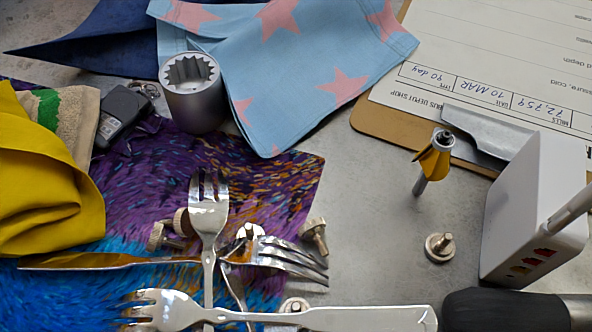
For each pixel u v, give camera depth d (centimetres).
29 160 29.3
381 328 23.5
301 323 24.0
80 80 37.2
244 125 33.3
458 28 39.6
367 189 31.5
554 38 38.9
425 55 37.9
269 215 30.3
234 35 36.9
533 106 34.8
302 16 37.5
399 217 30.3
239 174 32.1
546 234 20.8
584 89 35.7
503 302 24.2
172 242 28.4
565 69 36.9
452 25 39.8
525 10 40.9
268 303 27.1
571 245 21.1
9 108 30.7
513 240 23.7
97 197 29.3
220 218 27.2
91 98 33.6
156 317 23.8
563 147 23.6
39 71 37.7
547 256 22.8
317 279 26.7
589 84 36.0
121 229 29.7
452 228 29.8
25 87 36.7
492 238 27.2
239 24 39.4
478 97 35.4
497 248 25.9
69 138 32.1
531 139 25.2
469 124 32.7
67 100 32.8
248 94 35.8
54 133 32.2
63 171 29.7
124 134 33.3
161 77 31.1
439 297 27.4
